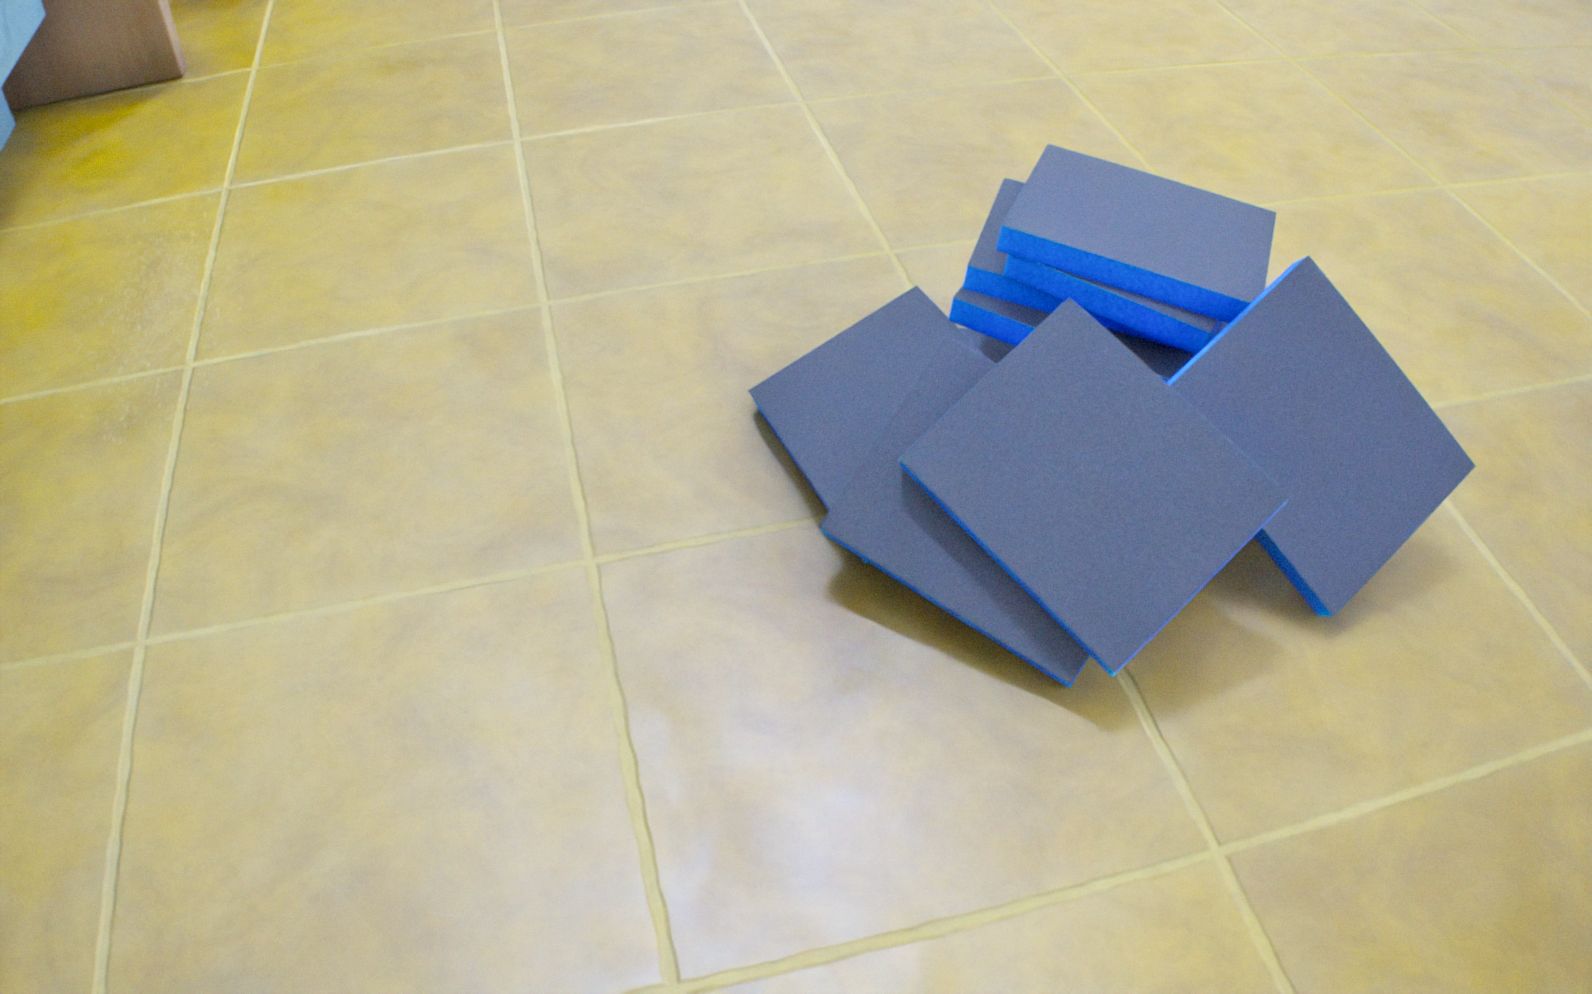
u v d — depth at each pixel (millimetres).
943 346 508
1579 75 903
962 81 858
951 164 770
